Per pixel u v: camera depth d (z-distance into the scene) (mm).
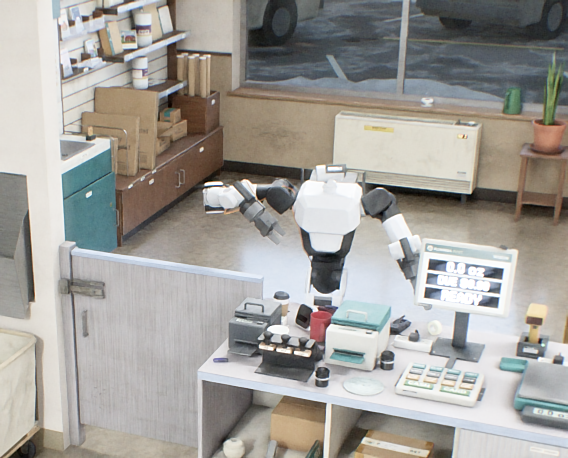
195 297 4696
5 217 4958
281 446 4287
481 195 8730
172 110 8797
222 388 4226
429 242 4007
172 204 8602
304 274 7295
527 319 3983
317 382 3859
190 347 4807
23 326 5027
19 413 4924
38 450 5230
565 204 8502
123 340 4932
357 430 4250
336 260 4768
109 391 5077
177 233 8051
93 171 7092
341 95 9037
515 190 8615
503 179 8617
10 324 5052
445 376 3855
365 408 3776
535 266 7411
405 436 4206
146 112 7940
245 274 4579
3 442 4849
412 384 3800
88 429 5412
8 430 4872
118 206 7669
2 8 4425
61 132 7354
